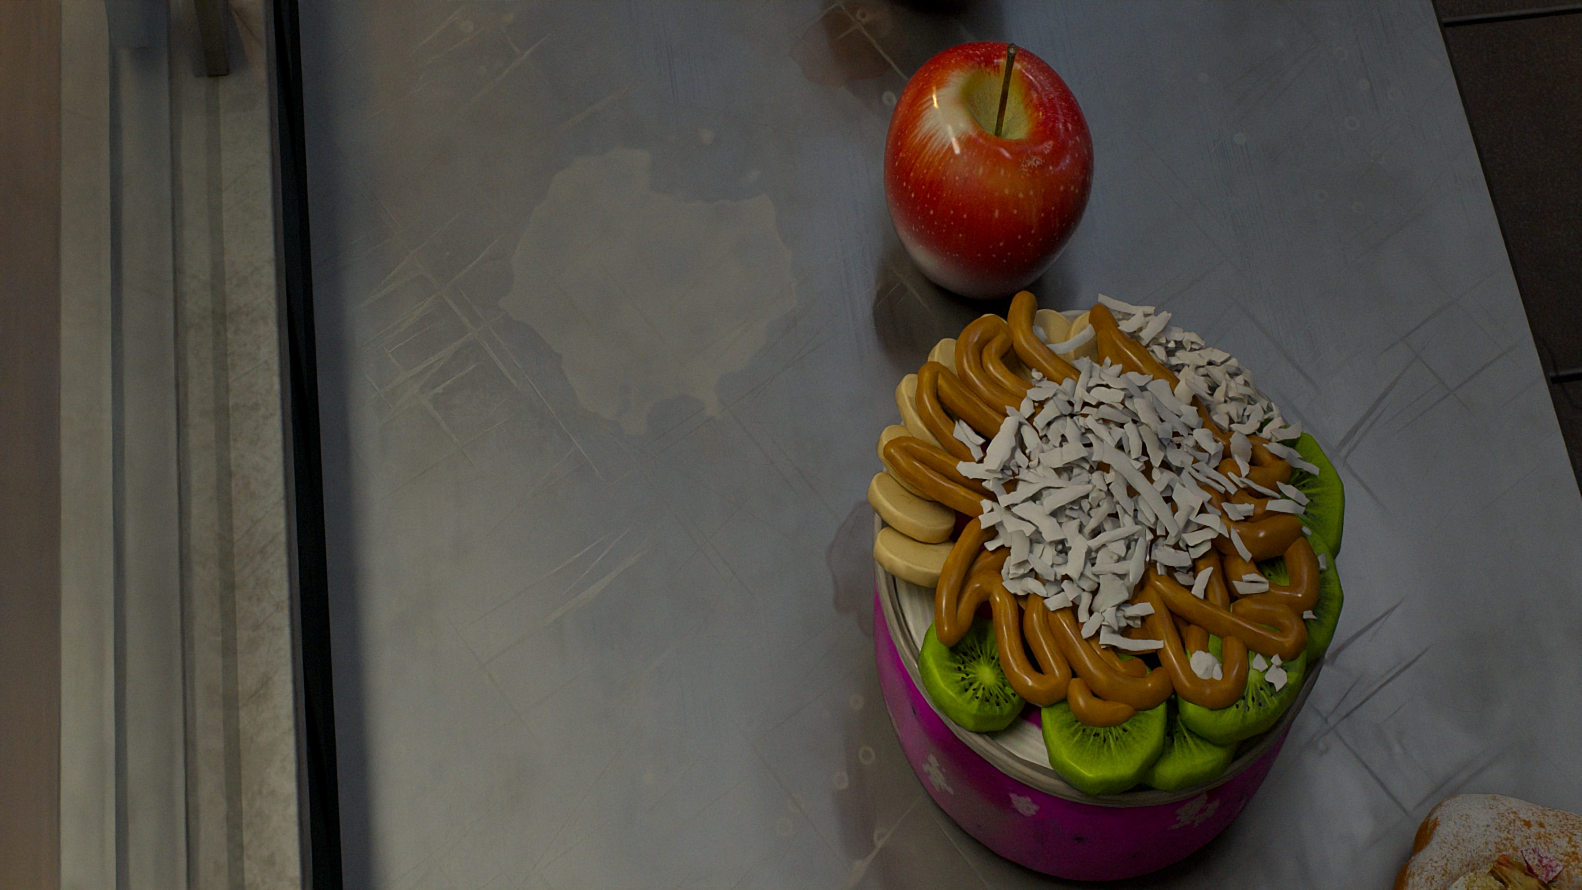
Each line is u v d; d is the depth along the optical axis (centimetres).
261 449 85.0
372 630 89.1
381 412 93.1
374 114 99.1
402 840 85.6
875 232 97.8
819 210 98.2
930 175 91.5
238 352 86.7
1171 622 80.2
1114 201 99.1
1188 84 101.9
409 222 96.9
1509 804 85.3
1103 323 85.7
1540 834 84.4
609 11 102.0
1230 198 99.5
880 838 86.6
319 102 99.2
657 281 96.3
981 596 80.9
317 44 100.5
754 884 85.6
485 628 89.4
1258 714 79.3
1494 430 95.3
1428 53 103.3
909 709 83.8
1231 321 96.9
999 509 81.8
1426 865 83.7
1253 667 80.0
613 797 86.7
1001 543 81.3
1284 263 98.2
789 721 88.4
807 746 88.0
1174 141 100.6
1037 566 80.5
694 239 97.3
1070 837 82.4
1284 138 100.9
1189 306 97.1
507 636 89.3
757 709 88.5
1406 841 87.6
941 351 85.1
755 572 90.9
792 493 92.5
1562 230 210.5
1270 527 81.6
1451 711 89.9
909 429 83.7
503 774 86.9
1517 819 84.8
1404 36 103.6
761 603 90.4
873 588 90.9
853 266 97.1
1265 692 79.7
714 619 90.0
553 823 86.2
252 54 92.4
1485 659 90.9
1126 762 78.6
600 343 94.9
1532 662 90.9
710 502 92.1
